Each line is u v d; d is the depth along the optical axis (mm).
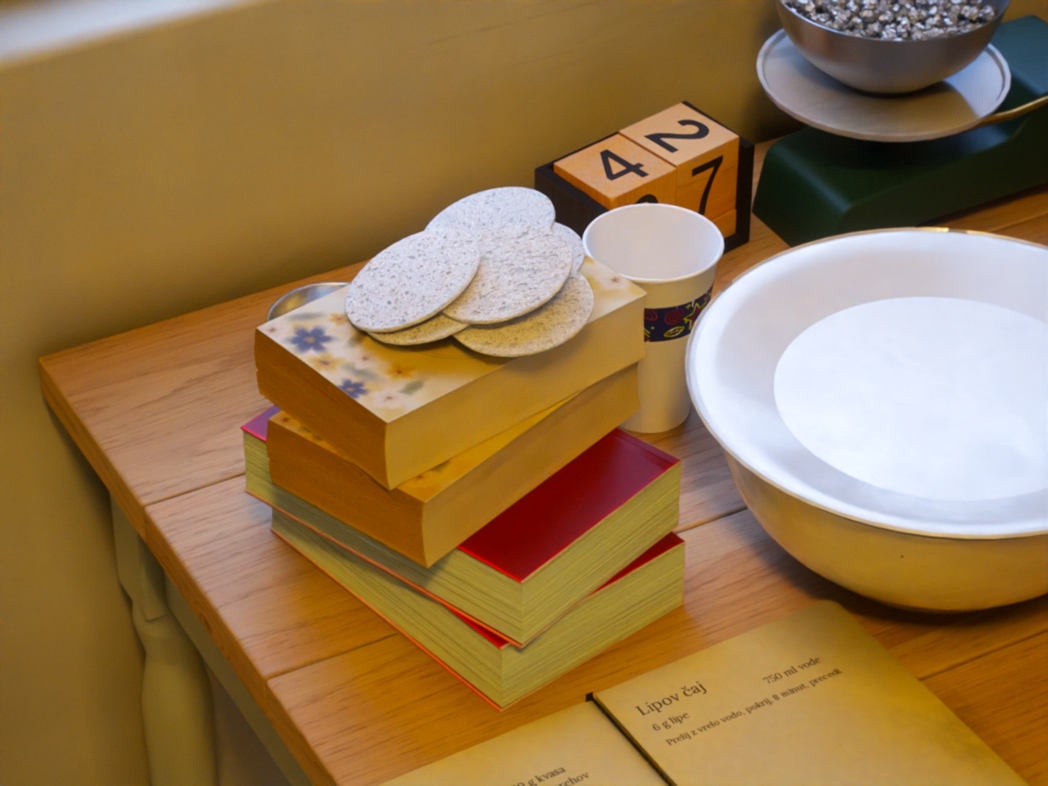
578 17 1821
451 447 1439
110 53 1662
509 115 1836
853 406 1520
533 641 1471
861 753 1442
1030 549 1431
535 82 1832
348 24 1735
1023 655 1518
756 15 1896
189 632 1776
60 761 1943
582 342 1476
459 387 1422
